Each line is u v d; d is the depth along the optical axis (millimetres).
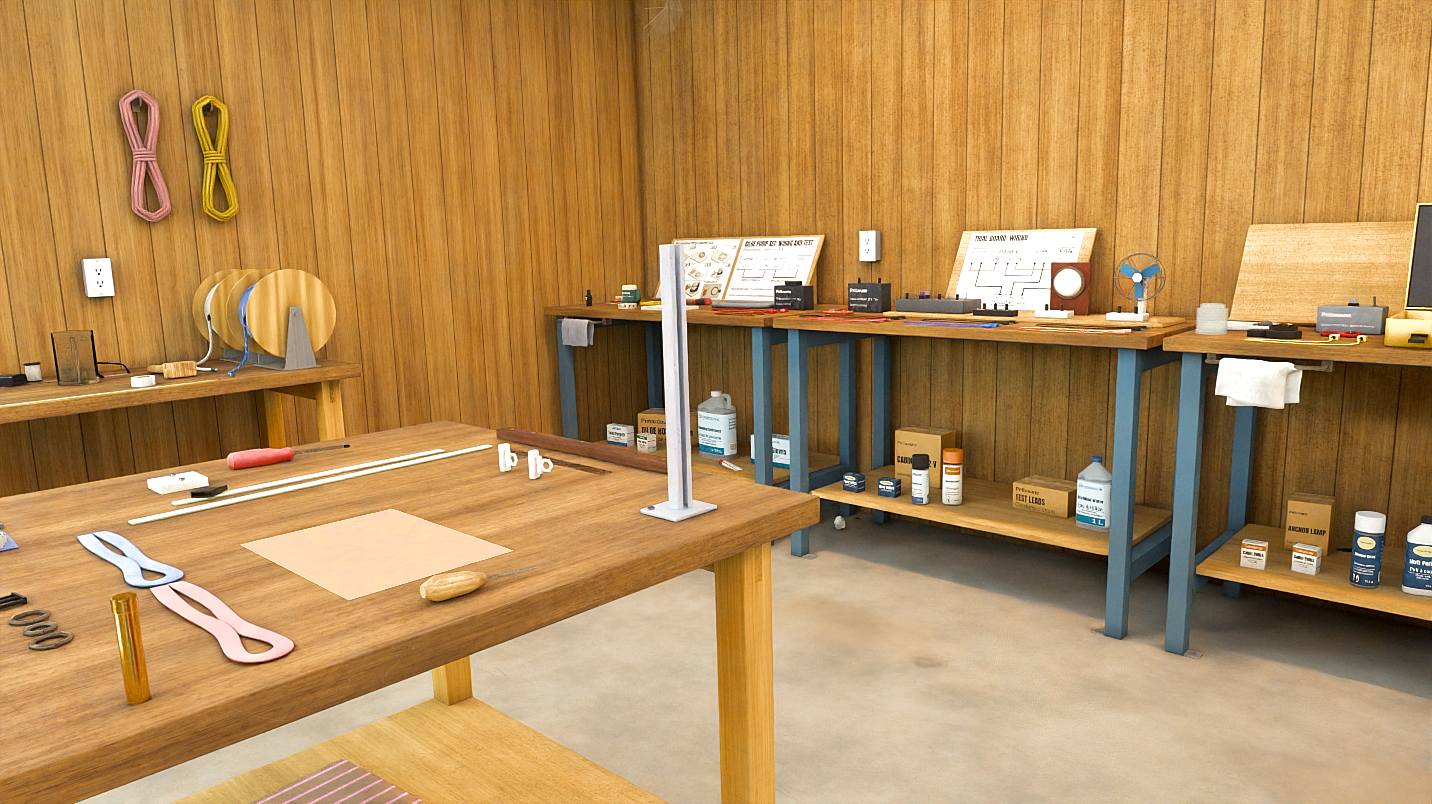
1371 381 2760
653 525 1249
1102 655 2647
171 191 3198
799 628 2892
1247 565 2615
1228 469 3065
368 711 2438
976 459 3683
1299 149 2798
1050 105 3285
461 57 3938
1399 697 2354
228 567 1124
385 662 892
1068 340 2683
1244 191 2915
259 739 2307
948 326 2953
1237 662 2577
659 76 4531
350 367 3040
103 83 3019
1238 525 2984
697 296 4330
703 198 4453
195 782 2123
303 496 1440
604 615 3032
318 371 2965
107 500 1444
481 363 4160
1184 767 2082
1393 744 2141
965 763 2128
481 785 1697
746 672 1370
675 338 1255
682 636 2856
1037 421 3489
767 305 3875
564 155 4370
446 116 3917
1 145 2841
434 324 3974
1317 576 2531
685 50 4394
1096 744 2189
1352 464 2824
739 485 1439
